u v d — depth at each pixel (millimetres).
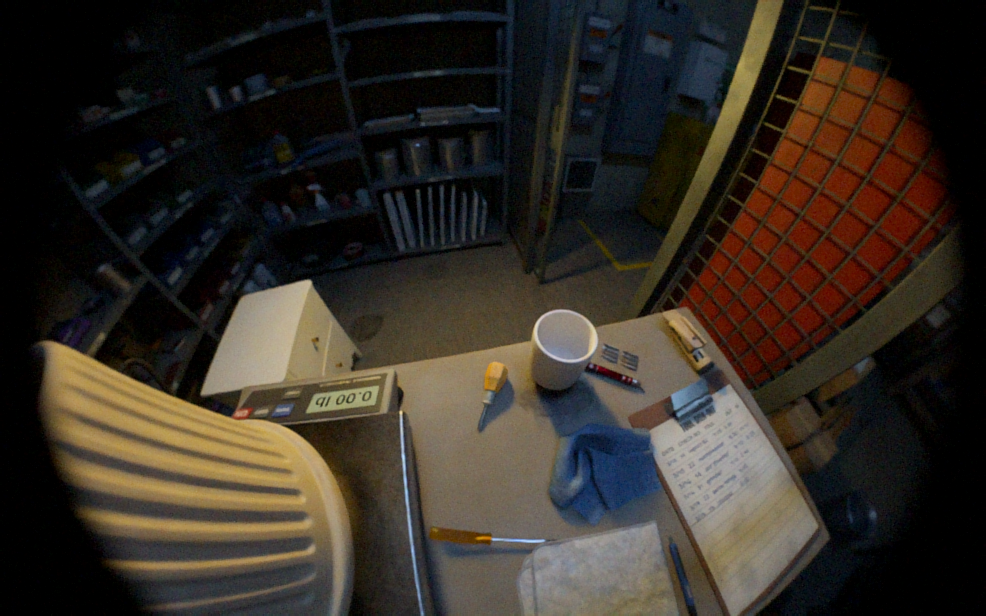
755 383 399
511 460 308
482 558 230
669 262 576
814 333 280
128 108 450
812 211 269
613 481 273
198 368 1166
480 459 309
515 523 257
